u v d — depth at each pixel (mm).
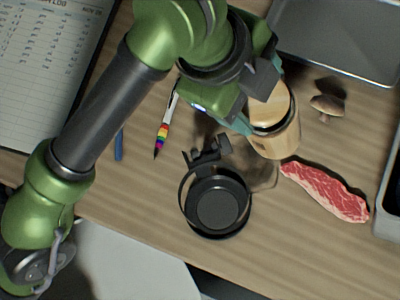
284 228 1044
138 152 1108
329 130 1086
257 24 653
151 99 1136
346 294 1003
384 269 1008
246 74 654
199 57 603
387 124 1078
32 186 662
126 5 1198
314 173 1054
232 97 661
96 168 1107
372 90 1099
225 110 661
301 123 1094
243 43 621
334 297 1003
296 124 829
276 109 746
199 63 615
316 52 1128
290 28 1147
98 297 1222
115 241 1252
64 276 1241
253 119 749
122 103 603
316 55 1126
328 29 1139
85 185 658
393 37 1121
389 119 1081
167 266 1227
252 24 654
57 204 668
